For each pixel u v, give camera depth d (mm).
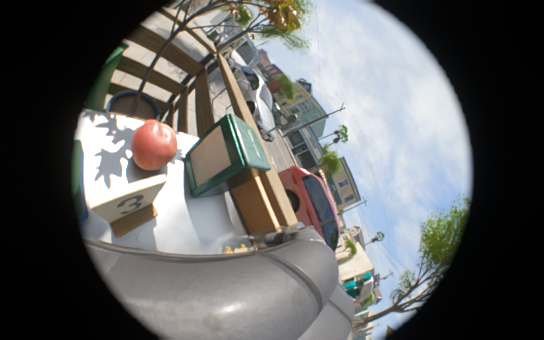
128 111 269
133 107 274
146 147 84
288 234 57
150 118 446
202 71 616
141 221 73
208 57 527
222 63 504
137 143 75
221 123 163
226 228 229
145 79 211
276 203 351
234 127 157
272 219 263
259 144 223
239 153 147
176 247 113
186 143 219
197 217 178
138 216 72
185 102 642
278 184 418
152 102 433
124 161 77
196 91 594
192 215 171
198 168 181
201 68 583
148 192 62
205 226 185
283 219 341
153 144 91
